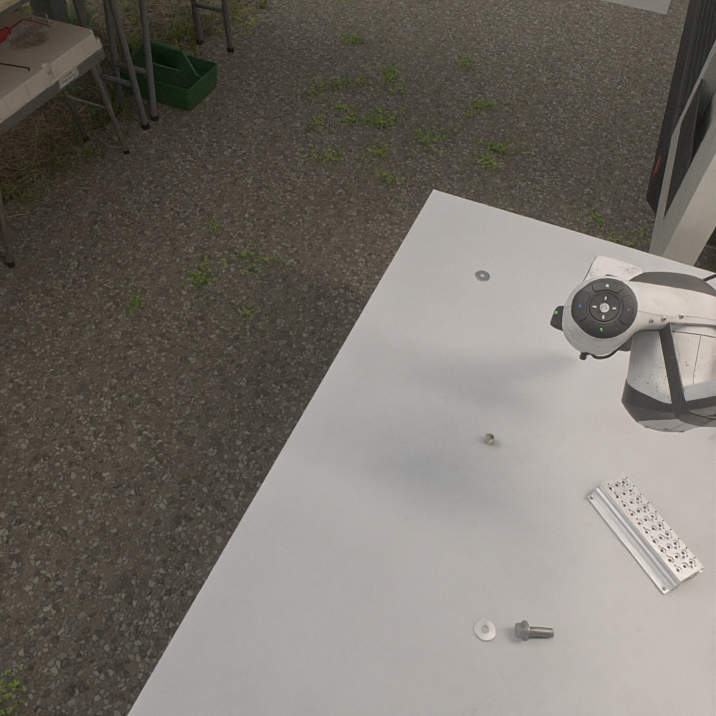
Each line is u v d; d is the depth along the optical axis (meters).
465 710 0.896
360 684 0.911
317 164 2.868
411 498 1.088
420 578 1.006
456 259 1.448
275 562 1.012
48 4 2.996
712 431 1.195
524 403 1.216
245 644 0.937
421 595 0.990
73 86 3.175
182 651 0.928
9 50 2.256
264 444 1.993
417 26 3.696
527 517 1.076
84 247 2.489
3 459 1.926
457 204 1.566
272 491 1.086
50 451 1.949
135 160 2.833
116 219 2.594
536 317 1.351
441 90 3.287
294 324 2.294
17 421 2.008
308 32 3.602
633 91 3.356
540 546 1.046
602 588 1.008
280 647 0.937
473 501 1.089
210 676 0.910
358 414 1.186
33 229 2.539
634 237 2.629
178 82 3.141
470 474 1.120
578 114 3.201
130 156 2.849
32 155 2.828
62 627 1.645
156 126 2.996
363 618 0.966
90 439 1.979
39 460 1.929
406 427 1.173
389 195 2.756
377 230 2.617
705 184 1.434
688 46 2.623
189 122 3.026
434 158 2.930
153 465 1.934
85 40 2.328
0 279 2.370
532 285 1.408
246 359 2.191
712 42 2.634
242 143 2.942
